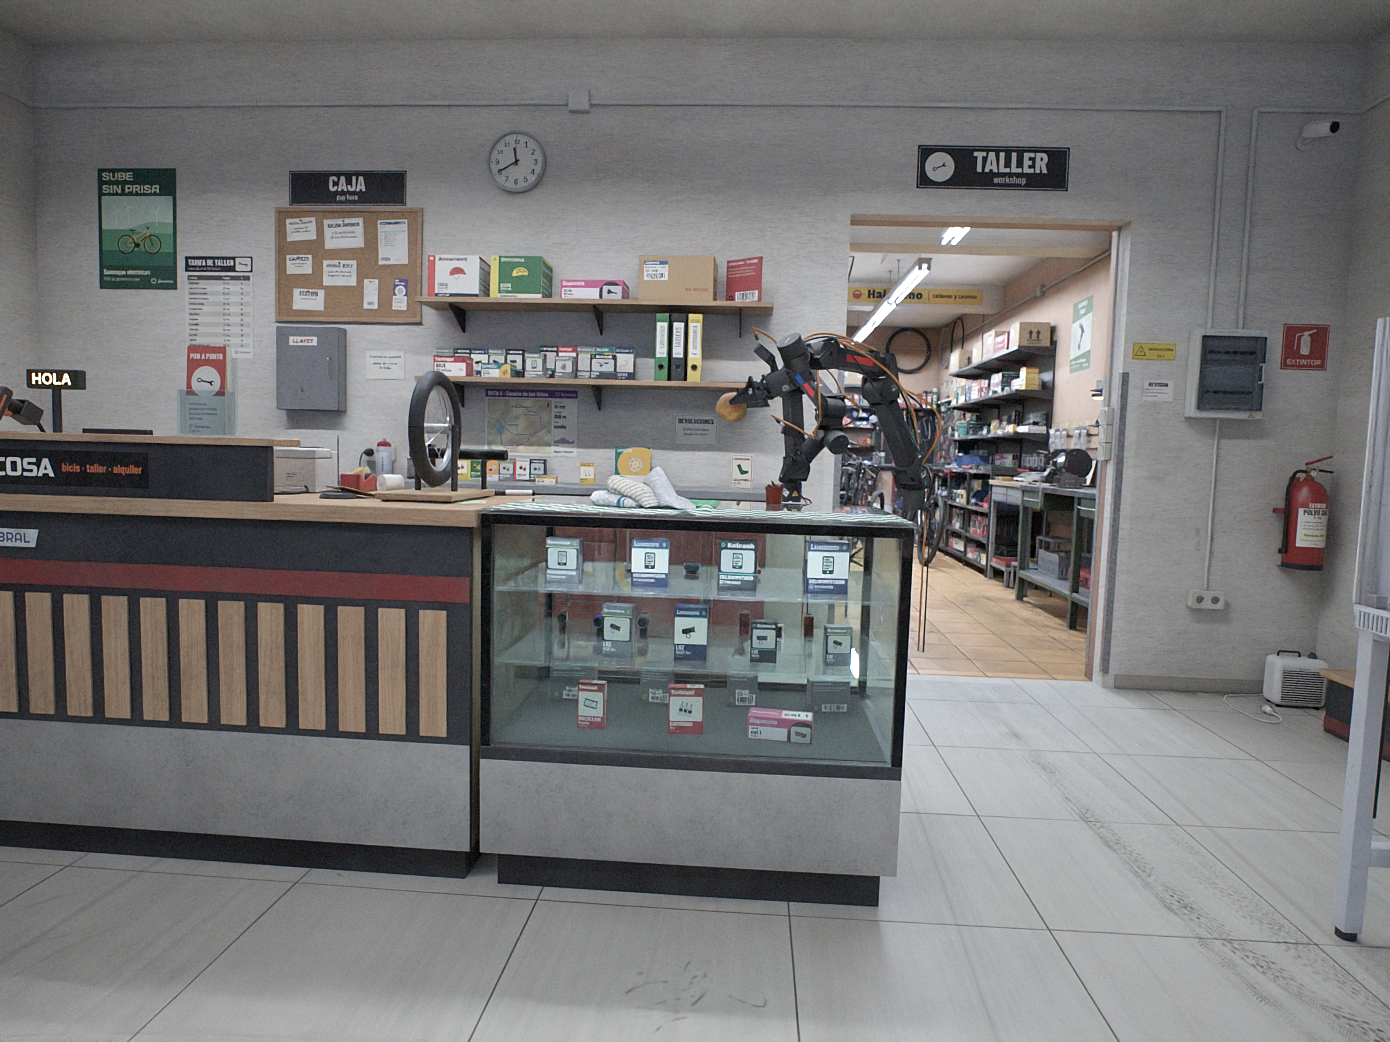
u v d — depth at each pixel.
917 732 3.196
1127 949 1.786
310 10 3.609
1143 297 3.759
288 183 3.946
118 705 1.954
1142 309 3.763
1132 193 3.726
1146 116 3.696
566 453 3.967
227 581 1.918
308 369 3.927
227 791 1.960
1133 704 3.645
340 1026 1.473
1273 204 3.694
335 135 3.915
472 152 3.884
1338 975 1.711
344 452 4.033
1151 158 3.709
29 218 3.995
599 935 1.786
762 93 3.786
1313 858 2.230
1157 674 3.887
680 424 3.924
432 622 1.892
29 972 1.583
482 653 1.899
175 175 3.973
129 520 1.925
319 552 1.903
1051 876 2.098
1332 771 2.886
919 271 6.763
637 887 1.963
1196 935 1.846
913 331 11.932
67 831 2.051
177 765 1.962
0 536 1.947
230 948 1.687
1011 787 2.674
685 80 3.802
